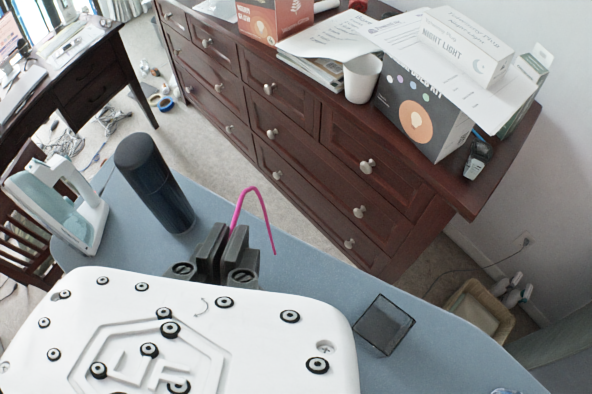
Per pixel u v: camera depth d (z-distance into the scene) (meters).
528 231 1.030
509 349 0.967
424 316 0.561
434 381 0.495
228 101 1.286
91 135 1.796
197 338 0.073
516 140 0.634
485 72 0.421
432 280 1.361
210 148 1.718
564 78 0.608
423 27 0.472
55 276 0.955
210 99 1.446
